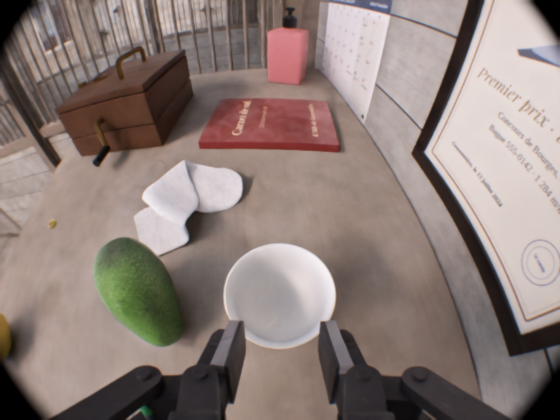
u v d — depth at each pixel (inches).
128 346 6.05
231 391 2.56
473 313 6.21
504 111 4.40
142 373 2.00
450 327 6.61
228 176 11.12
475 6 3.83
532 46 2.75
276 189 10.95
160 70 11.37
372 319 7.14
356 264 8.55
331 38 17.86
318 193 10.85
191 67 78.80
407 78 9.32
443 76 6.48
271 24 28.64
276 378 5.91
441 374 5.50
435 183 8.14
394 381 2.22
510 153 4.49
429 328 6.71
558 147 2.86
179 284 7.82
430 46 7.07
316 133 13.12
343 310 7.40
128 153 12.85
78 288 7.10
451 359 5.80
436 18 6.09
